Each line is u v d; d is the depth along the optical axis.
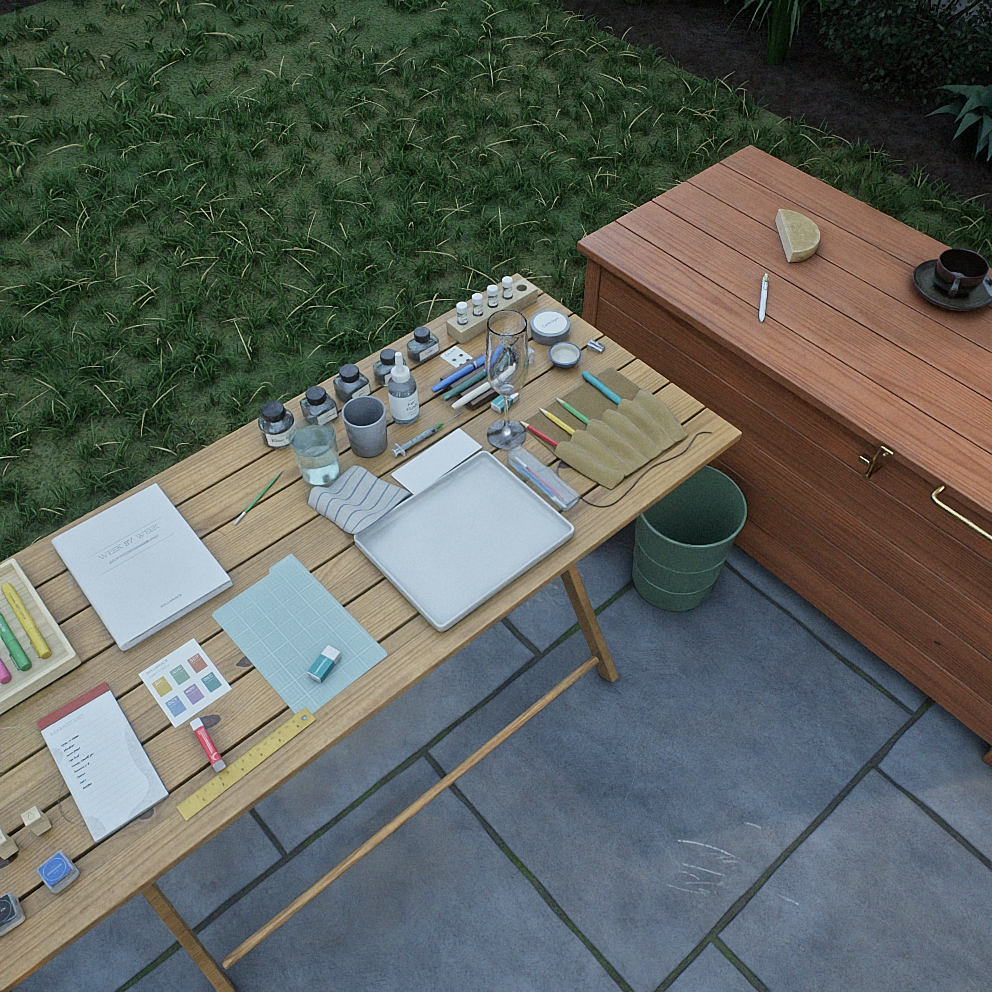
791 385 1.587
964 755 1.762
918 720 1.808
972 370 1.594
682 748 1.776
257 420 1.372
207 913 1.598
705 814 1.696
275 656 1.123
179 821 0.998
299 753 1.045
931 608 1.650
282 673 1.108
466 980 1.528
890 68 3.208
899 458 1.486
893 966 1.534
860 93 3.240
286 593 1.180
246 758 1.041
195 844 0.984
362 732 1.804
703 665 1.887
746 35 3.519
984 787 1.722
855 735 1.790
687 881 1.623
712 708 1.828
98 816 0.996
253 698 1.089
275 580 1.192
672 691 1.852
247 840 1.675
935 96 3.217
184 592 1.165
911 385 1.572
